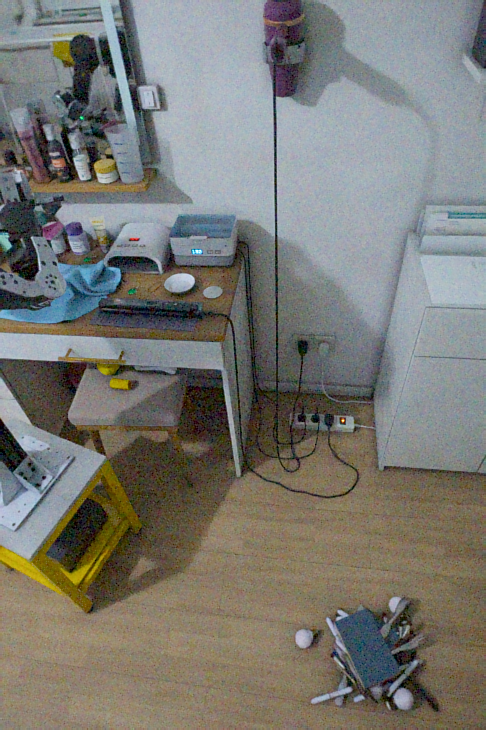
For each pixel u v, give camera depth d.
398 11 1.033
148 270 1.414
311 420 1.879
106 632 1.412
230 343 1.369
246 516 1.645
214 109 1.238
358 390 1.963
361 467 1.750
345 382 1.955
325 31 1.079
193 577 1.510
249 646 1.360
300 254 1.530
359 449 1.806
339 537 1.570
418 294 1.241
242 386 1.675
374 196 1.353
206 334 1.203
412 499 1.646
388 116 1.193
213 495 1.711
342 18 1.056
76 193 1.476
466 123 1.180
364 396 1.988
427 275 1.245
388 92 1.153
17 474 1.190
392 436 1.542
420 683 1.268
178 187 1.415
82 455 1.309
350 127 1.225
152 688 1.303
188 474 1.688
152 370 1.548
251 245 1.530
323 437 1.856
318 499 1.672
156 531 1.629
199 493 1.721
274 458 1.804
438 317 1.159
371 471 1.736
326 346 1.766
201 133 1.288
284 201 1.403
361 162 1.287
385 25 1.055
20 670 1.355
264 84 1.178
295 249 1.519
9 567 1.537
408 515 1.606
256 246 1.531
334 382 1.964
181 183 1.405
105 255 1.504
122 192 1.452
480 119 1.165
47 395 1.736
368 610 1.342
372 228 1.428
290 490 1.699
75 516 1.419
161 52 1.156
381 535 1.564
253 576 1.500
